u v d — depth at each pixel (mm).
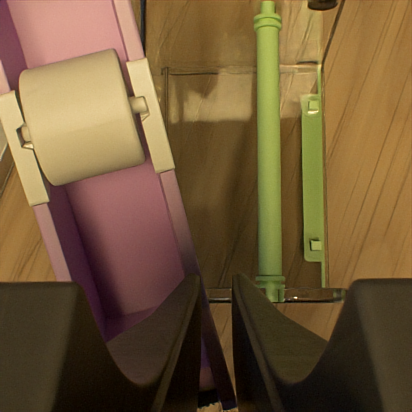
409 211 396
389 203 397
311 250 373
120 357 90
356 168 401
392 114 404
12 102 141
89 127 137
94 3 164
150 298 187
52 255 151
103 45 167
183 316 113
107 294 185
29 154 144
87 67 139
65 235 160
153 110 145
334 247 395
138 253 183
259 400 91
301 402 61
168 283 186
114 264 183
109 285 184
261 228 310
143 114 147
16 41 161
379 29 411
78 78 138
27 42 164
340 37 412
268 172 312
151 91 144
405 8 412
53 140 137
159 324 107
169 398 83
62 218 161
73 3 163
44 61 166
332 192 399
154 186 178
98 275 183
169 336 100
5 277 401
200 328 146
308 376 57
